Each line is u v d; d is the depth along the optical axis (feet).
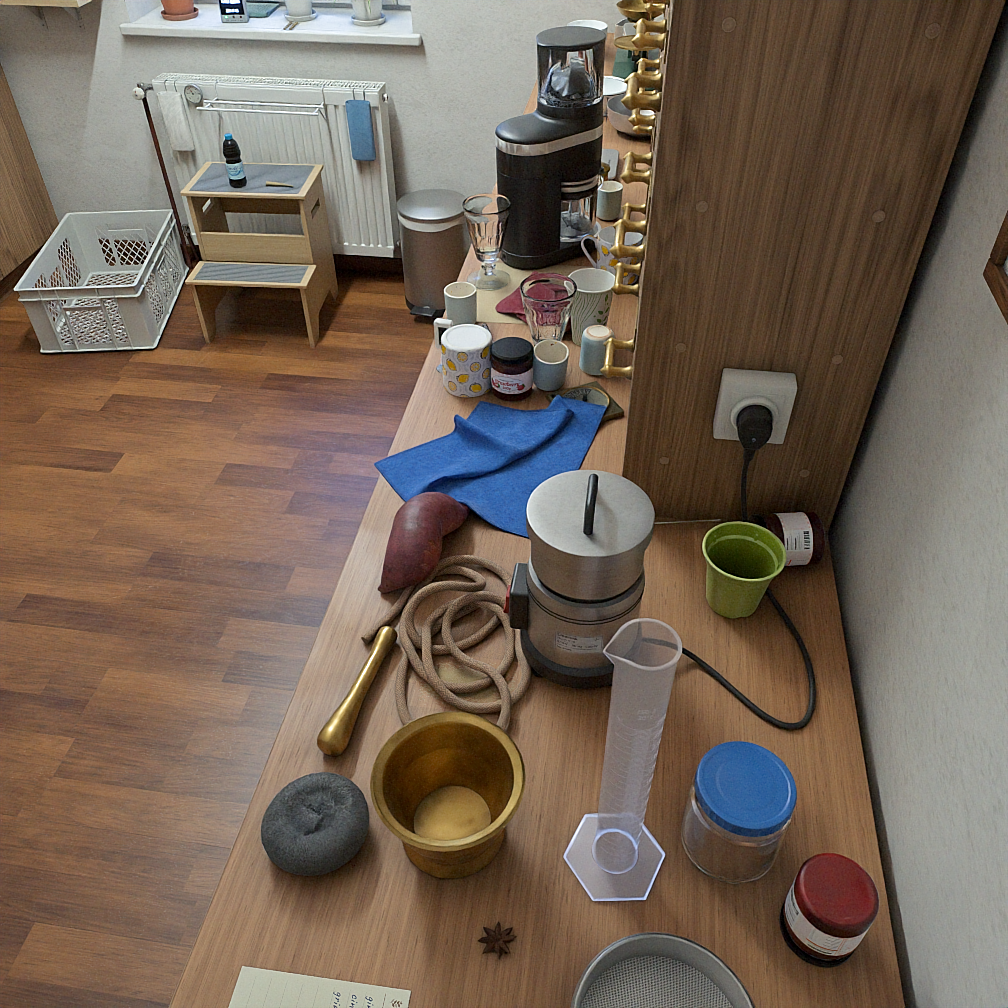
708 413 3.448
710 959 2.365
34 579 7.654
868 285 3.001
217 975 2.487
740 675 3.227
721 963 2.340
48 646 7.111
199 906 5.571
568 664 3.090
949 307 2.742
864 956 2.508
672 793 2.884
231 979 2.479
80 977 5.270
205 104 10.128
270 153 10.417
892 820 2.798
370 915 2.605
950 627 2.488
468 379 4.444
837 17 2.491
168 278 10.974
